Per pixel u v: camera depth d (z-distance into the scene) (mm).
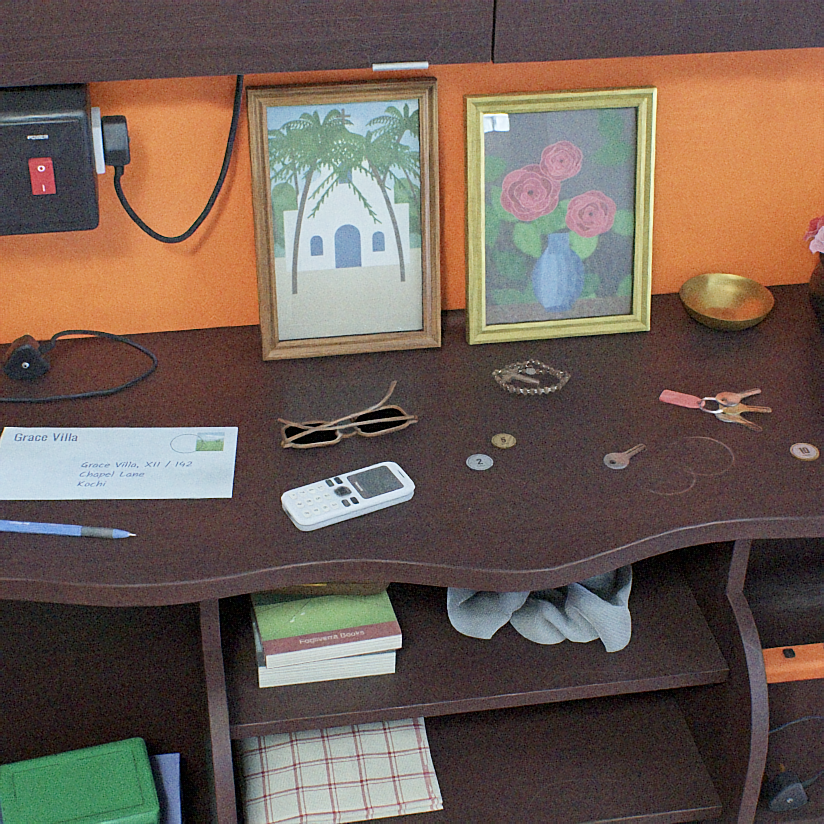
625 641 1604
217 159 1566
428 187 1583
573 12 1439
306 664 1545
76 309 1632
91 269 1609
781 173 1692
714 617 1621
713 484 1465
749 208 1710
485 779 1665
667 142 1646
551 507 1432
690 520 1420
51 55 1375
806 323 1708
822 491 1460
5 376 1590
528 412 1556
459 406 1562
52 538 1381
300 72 1531
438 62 1443
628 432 1532
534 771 1675
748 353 1655
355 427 1519
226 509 1419
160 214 1589
